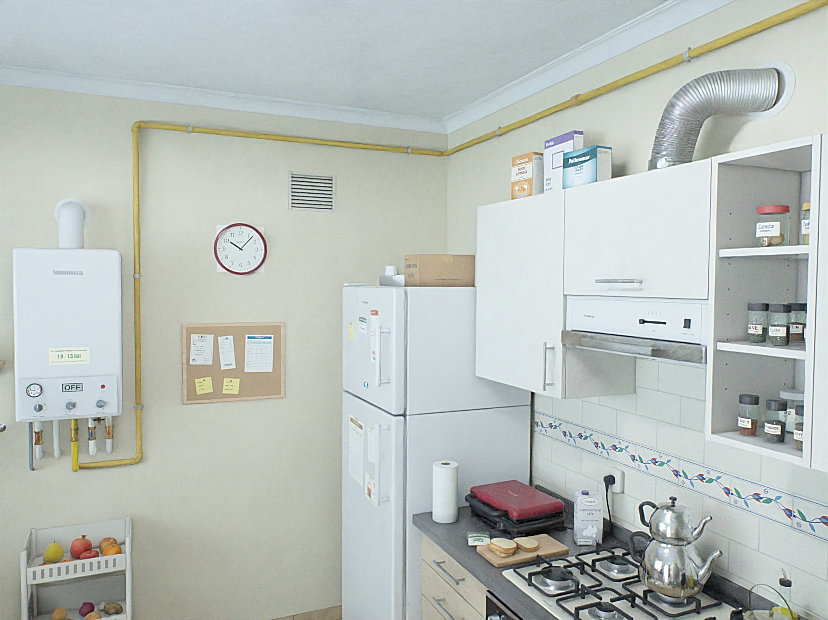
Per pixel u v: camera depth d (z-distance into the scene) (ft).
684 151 6.177
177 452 10.333
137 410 9.940
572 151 7.632
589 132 8.354
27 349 8.599
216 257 10.361
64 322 8.764
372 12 7.167
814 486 5.642
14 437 9.401
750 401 5.217
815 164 4.496
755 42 6.128
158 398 10.184
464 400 9.006
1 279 9.256
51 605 9.592
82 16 7.329
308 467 11.230
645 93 7.441
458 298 8.903
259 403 10.837
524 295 7.842
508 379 8.196
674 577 6.081
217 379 10.492
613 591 6.406
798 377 5.702
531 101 9.551
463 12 7.151
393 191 11.672
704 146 6.685
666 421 7.198
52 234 9.495
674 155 6.188
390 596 8.736
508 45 8.135
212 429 10.541
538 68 8.998
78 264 8.805
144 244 10.011
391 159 11.631
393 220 11.694
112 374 9.033
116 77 9.524
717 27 6.522
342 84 9.788
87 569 8.943
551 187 8.295
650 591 6.242
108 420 9.566
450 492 8.348
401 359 8.588
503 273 8.279
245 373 10.672
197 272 10.347
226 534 10.701
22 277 8.542
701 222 5.399
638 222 6.068
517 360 7.999
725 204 5.299
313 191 11.047
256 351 10.728
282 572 11.115
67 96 9.503
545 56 8.521
